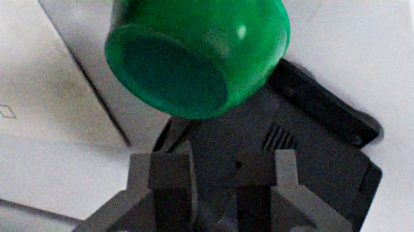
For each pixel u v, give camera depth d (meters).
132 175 0.259
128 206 0.248
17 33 0.450
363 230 0.466
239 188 0.255
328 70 0.389
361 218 0.392
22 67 0.470
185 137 0.377
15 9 0.436
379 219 0.453
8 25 0.448
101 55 0.442
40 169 0.547
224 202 0.370
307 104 0.399
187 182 0.257
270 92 0.393
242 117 0.384
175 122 0.392
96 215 0.245
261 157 0.264
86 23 0.428
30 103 0.492
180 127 0.385
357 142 0.404
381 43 0.366
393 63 0.371
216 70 0.327
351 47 0.374
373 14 0.356
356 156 0.401
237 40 0.326
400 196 0.433
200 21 0.323
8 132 0.524
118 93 0.459
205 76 0.333
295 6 0.369
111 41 0.338
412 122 0.393
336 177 0.393
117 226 0.244
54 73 0.463
